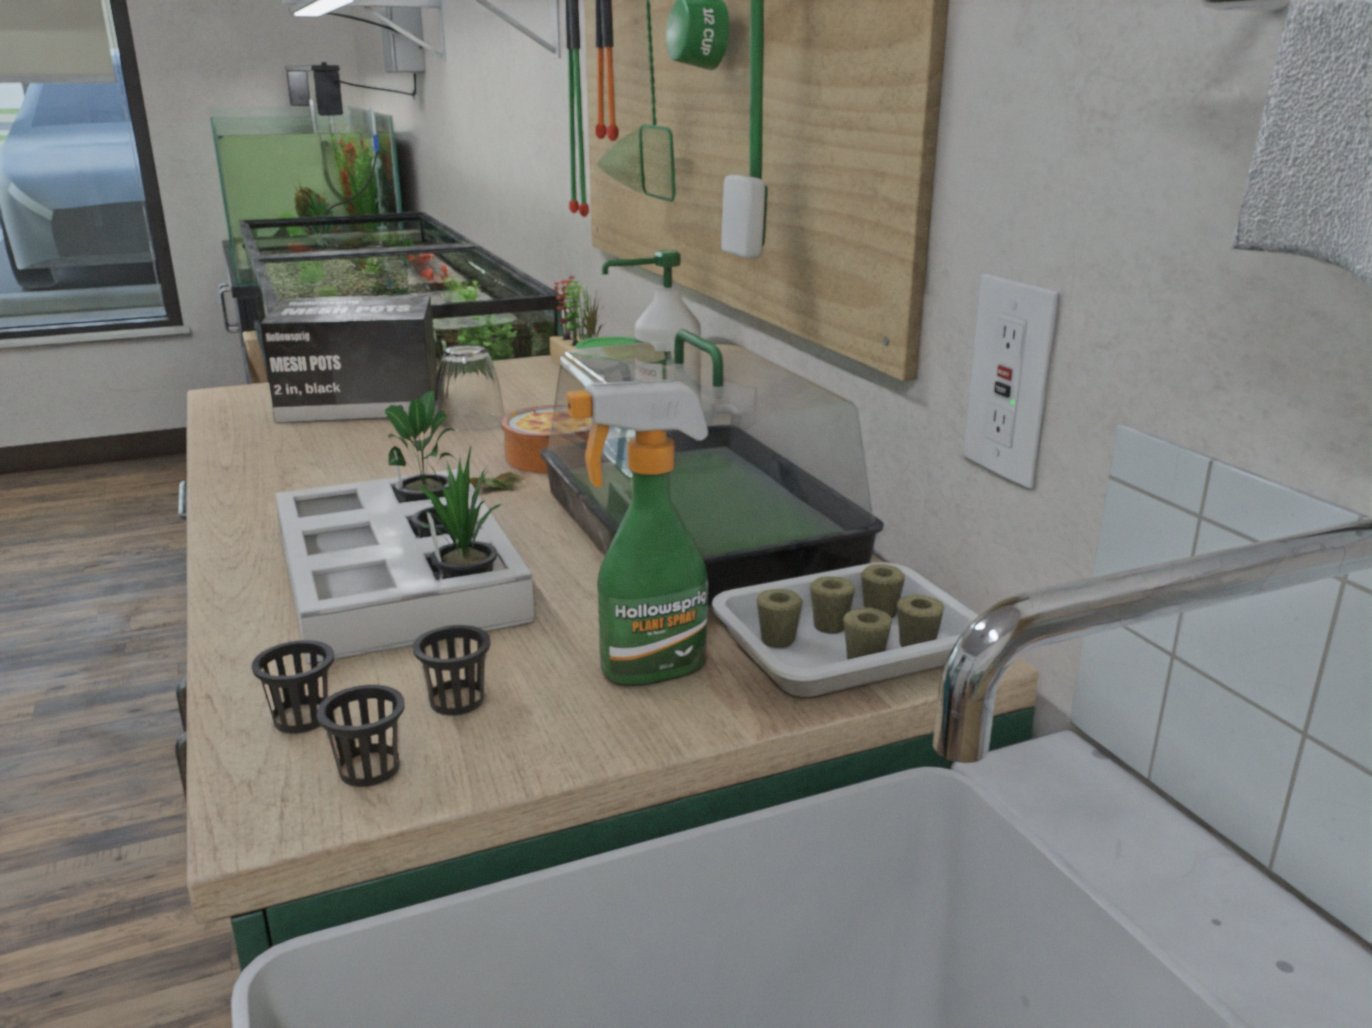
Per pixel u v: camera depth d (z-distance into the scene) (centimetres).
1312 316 59.8
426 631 85.9
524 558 101.2
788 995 78.5
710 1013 76.0
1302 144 51.1
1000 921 74.0
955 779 76.6
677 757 71.9
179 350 391.2
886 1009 83.1
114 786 216.1
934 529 96.5
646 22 135.2
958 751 36.6
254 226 260.8
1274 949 61.6
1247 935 62.6
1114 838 70.5
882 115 91.7
